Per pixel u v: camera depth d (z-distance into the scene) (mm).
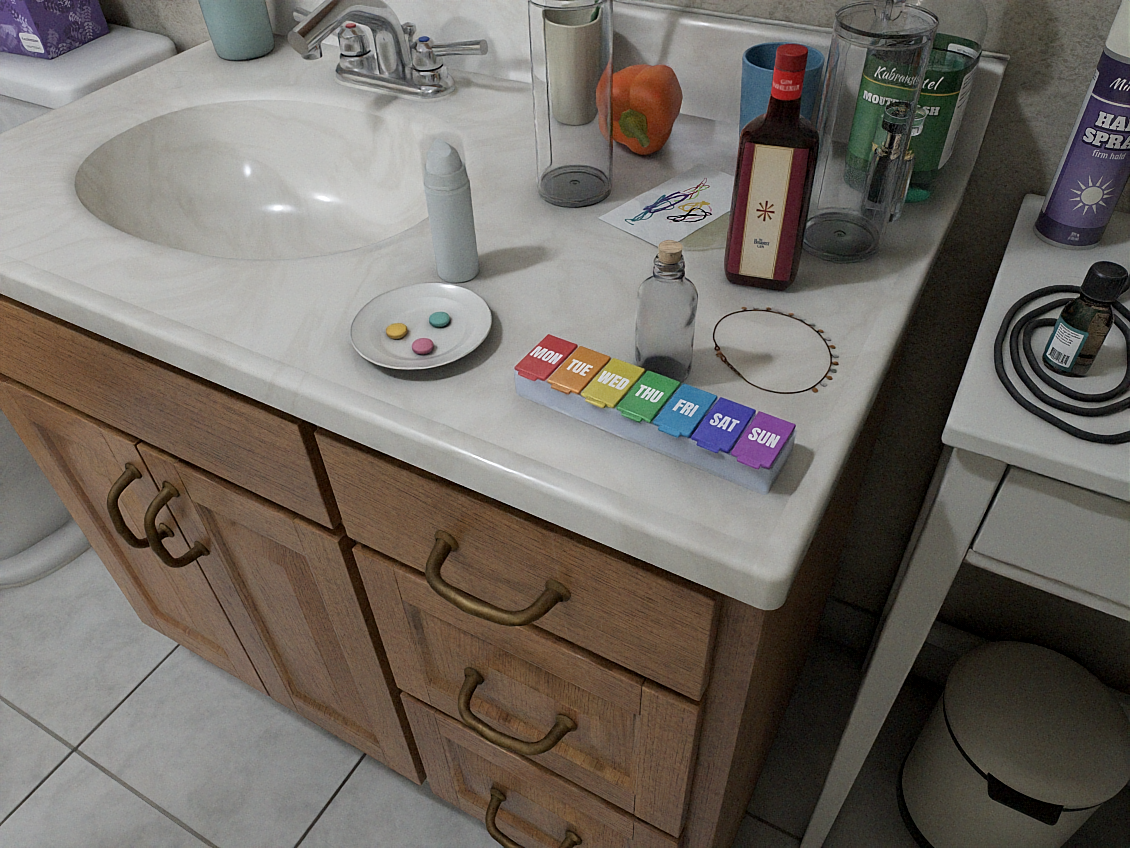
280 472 712
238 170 1013
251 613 993
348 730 1090
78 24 1197
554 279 684
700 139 856
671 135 864
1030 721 960
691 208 755
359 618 829
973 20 744
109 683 1353
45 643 1410
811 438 545
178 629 1201
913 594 720
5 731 1298
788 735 1257
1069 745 941
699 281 676
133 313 665
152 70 1033
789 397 574
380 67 961
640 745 697
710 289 668
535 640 673
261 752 1262
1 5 1142
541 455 542
